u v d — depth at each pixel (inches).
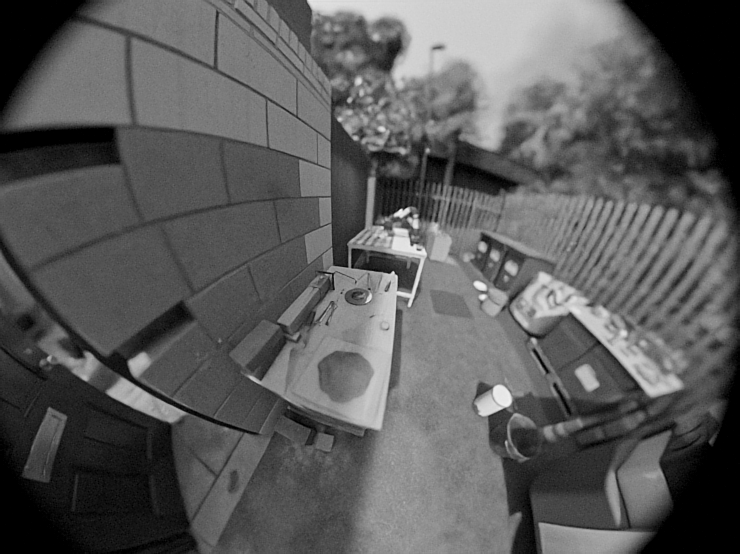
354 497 18.39
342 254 83.73
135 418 13.27
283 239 27.85
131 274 6.61
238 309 19.93
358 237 79.26
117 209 4.61
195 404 12.15
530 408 28.40
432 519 12.62
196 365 13.16
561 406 23.86
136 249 6.75
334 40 59.26
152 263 8.30
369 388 18.97
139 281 7.33
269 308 27.23
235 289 19.01
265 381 18.95
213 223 13.84
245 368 16.80
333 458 26.08
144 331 9.31
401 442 29.28
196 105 6.55
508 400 26.32
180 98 4.99
